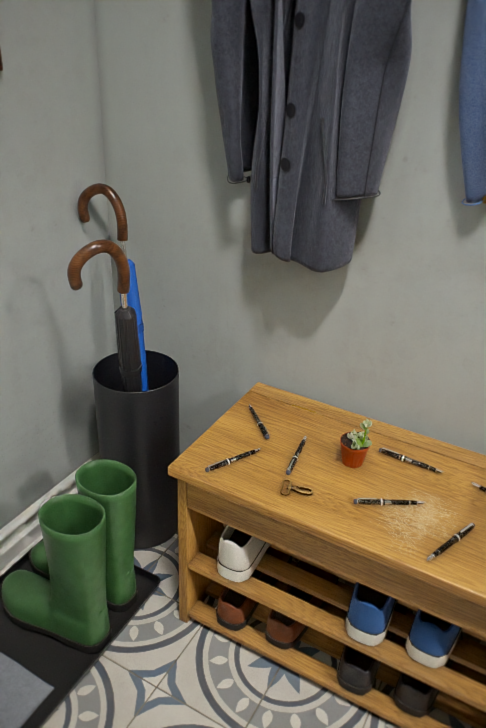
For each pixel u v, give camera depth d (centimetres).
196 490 123.8
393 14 93.6
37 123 128.4
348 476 120.9
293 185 113.5
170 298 156.4
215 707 128.1
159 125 137.2
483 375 124.7
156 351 166.5
